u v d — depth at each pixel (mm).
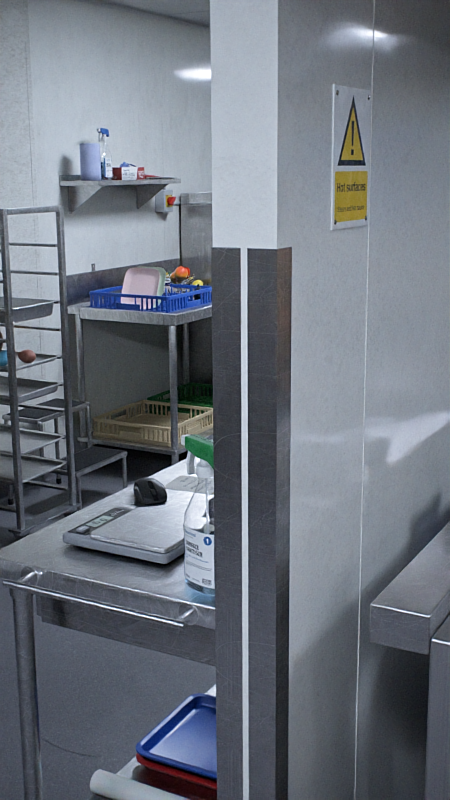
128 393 5953
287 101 1350
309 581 1593
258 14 1313
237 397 1444
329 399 1588
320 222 1487
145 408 6133
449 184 2028
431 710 1509
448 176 2016
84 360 5538
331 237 1529
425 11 1795
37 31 4925
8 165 4841
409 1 1719
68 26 5127
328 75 1458
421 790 2319
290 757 1599
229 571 1512
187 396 6320
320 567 1628
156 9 5629
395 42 1681
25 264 5024
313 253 1476
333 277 1551
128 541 1867
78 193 5240
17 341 5031
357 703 1854
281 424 1435
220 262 1412
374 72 1609
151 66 5814
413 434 1989
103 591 1775
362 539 1786
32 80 4929
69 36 5142
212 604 1677
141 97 5758
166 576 1794
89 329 5549
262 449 1441
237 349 1428
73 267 5367
